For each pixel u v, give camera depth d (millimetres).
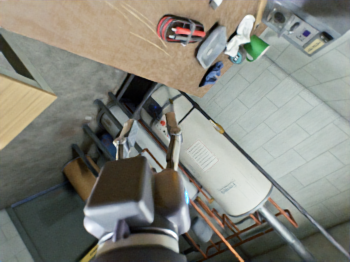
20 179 1605
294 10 401
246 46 678
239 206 1151
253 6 436
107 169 64
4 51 387
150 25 225
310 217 932
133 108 1838
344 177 1342
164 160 1562
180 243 2231
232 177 1154
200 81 639
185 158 1305
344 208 1375
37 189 2024
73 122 1509
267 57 1442
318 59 939
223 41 429
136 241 55
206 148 1207
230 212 1233
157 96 1325
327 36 386
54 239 1950
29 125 1174
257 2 434
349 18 350
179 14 250
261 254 1744
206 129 1257
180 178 81
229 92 1631
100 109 1659
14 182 1573
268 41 1203
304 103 1379
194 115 1295
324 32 385
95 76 1263
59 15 141
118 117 1667
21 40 760
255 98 1537
